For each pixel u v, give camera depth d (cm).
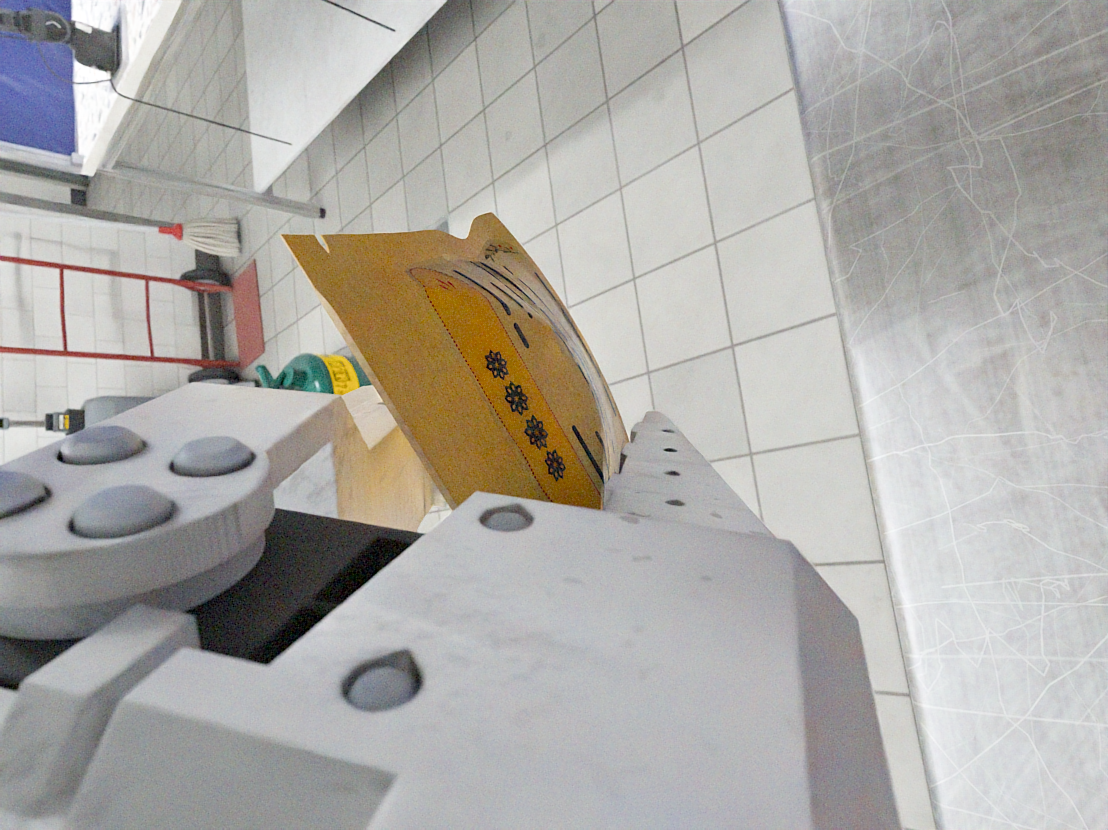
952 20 19.2
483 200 182.4
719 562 5.2
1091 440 17.0
